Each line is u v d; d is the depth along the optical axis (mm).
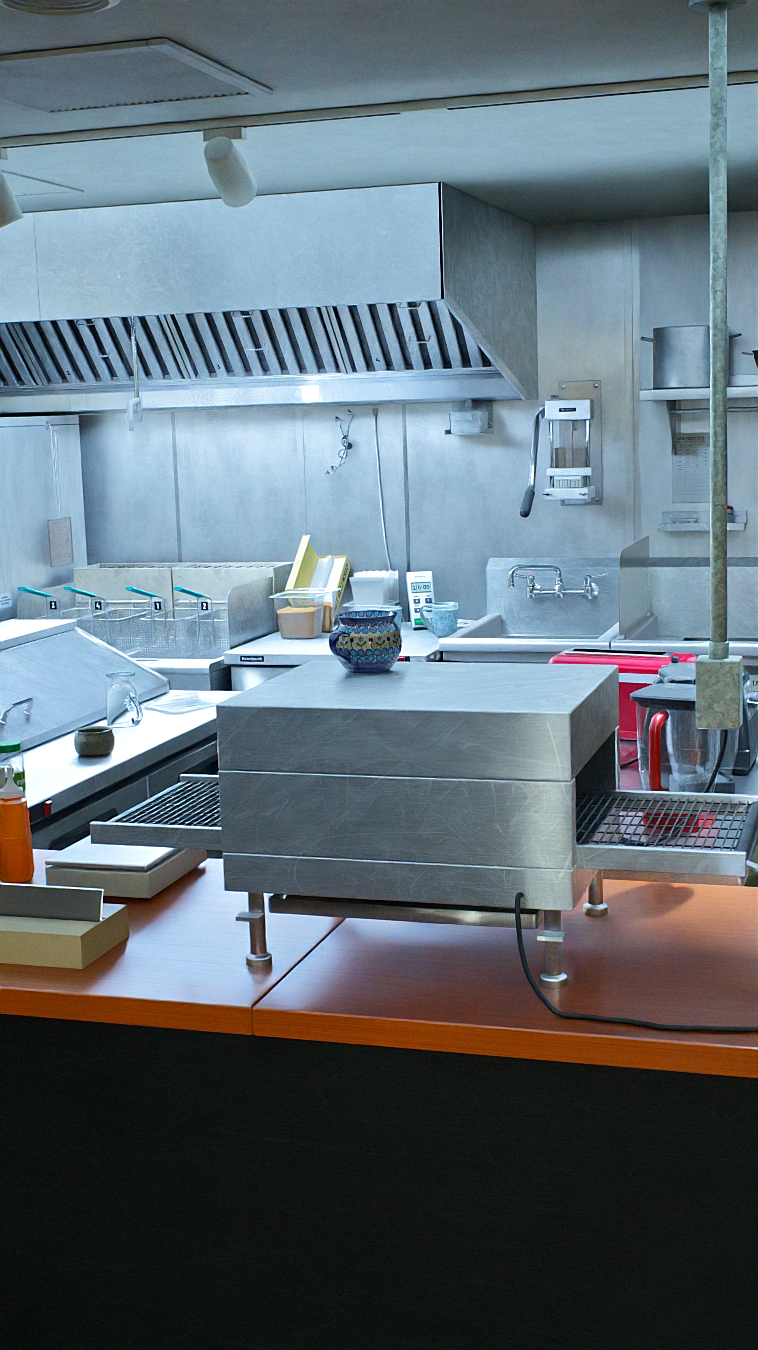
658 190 4937
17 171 4154
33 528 5944
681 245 5638
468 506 5994
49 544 5999
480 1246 2189
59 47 2789
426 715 2219
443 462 5996
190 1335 2342
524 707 2202
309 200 4699
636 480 5803
